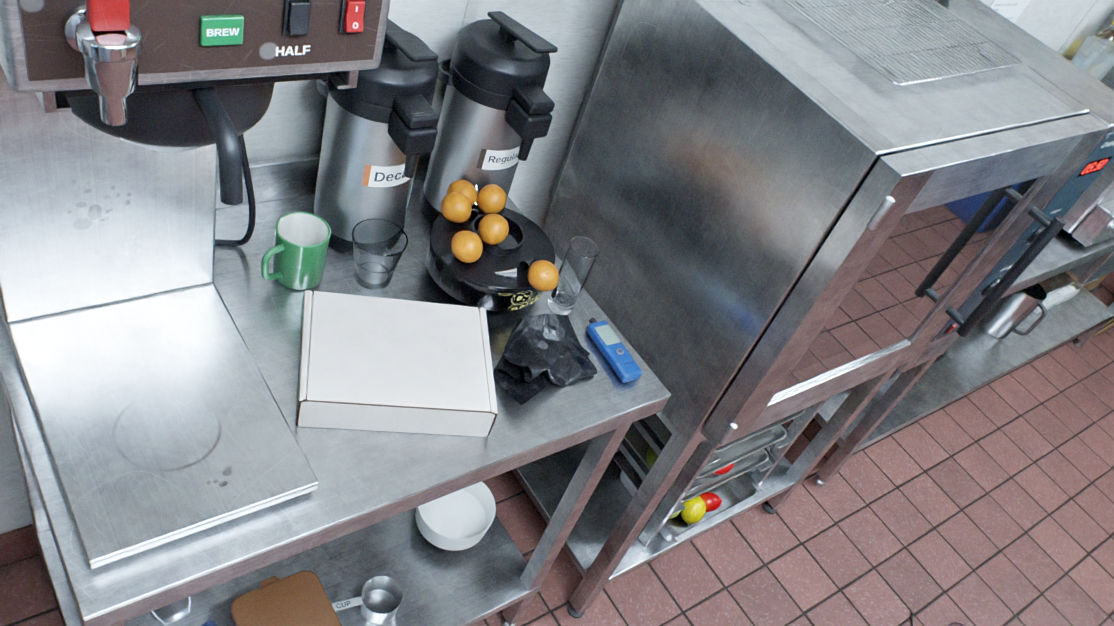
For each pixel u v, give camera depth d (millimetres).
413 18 1429
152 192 1129
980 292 1815
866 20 1510
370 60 722
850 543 2548
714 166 1402
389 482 1184
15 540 1789
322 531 1116
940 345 1954
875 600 2431
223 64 649
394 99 1258
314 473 1160
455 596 1859
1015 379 3366
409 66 1259
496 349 1414
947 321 1840
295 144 1478
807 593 2381
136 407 1119
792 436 2181
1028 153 1365
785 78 1256
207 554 1043
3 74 923
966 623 2468
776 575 2393
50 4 553
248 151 1435
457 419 1244
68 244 1115
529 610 2108
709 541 2406
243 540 1068
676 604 2240
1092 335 3592
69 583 995
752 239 1374
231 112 728
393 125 1273
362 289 1420
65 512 1028
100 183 1078
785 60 1289
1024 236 1695
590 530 2117
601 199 1645
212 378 1183
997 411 3190
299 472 1123
